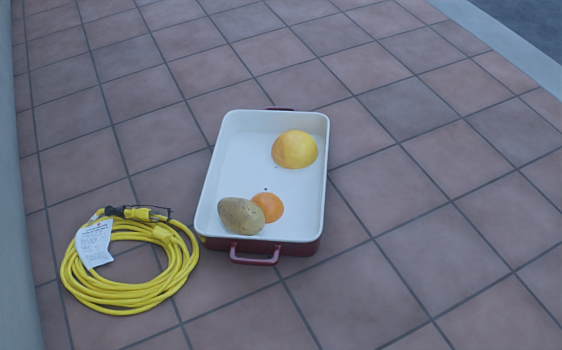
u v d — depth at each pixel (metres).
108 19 1.523
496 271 0.869
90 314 0.820
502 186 1.008
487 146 1.090
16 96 1.257
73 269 0.869
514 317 0.805
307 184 1.011
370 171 1.043
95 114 1.191
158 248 0.916
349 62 1.317
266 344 0.785
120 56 1.368
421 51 1.353
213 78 1.278
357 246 0.914
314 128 1.100
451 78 1.266
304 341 0.788
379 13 1.501
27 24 1.534
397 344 0.780
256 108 1.190
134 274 0.877
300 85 1.250
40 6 1.620
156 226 0.892
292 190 1.000
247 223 0.882
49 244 0.922
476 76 1.273
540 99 1.207
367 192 1.003
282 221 0.947
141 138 1.126
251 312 0.825
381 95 1.218
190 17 1.507
